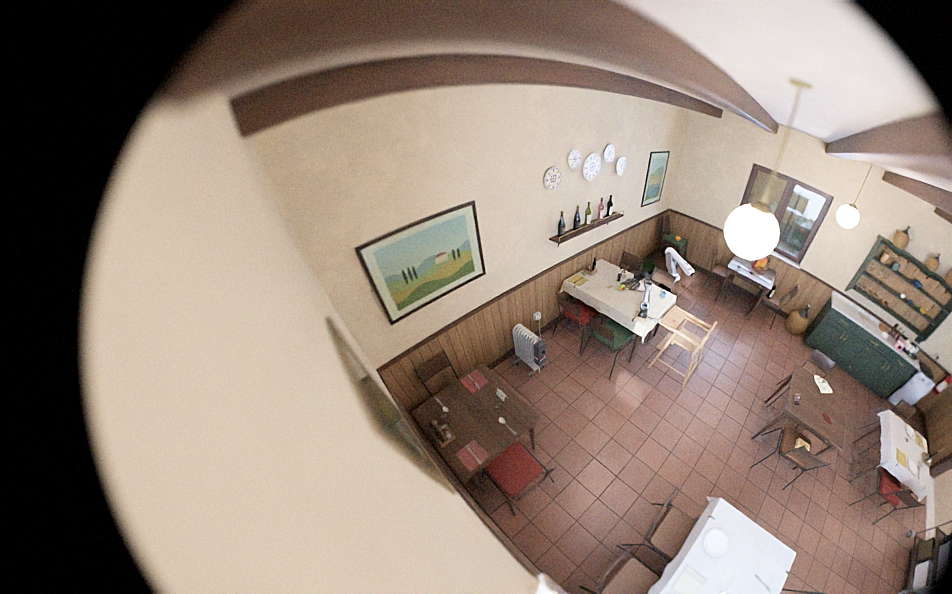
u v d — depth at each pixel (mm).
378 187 1428
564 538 2116
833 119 869
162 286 103
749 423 2787
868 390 2895
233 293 239
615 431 2841
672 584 1278
